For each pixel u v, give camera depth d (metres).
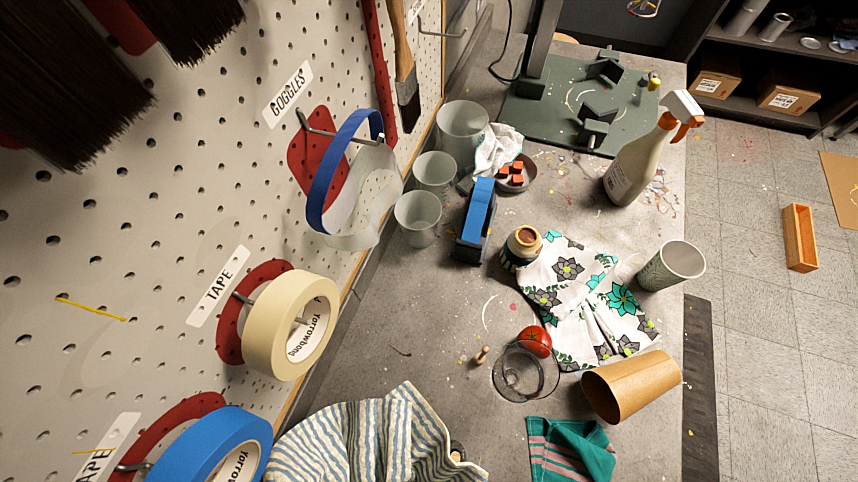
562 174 0.851
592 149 0.828
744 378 1.431
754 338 1.508
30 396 0.193
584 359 0.637
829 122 1.942
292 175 0.361
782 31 1.716
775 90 1.959
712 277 1.648
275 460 0.471
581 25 2.412
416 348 0.657
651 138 0.667
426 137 0.818
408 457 0.524
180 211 0.249
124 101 0.153
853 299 1.584
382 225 0.703
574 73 1.018
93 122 0.146
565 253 0.741
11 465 0.195
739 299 1.593
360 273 0.653
